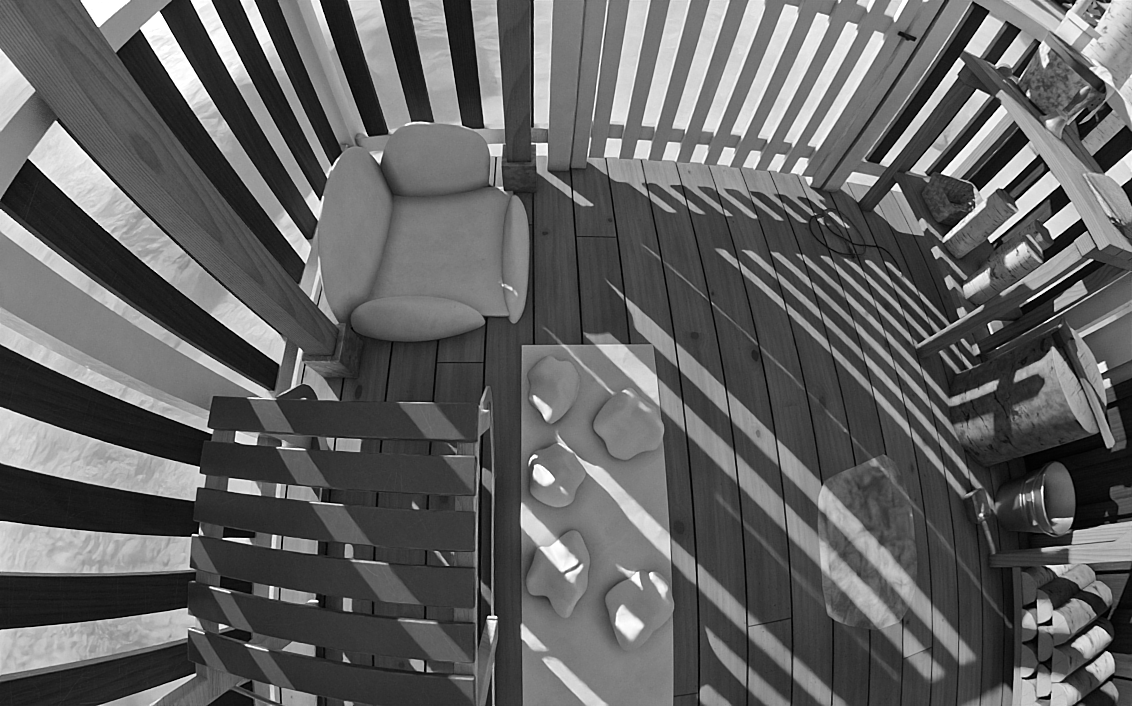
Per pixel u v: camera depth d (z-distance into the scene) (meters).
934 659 0.708
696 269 1.175
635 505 0.921
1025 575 0.659
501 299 1.116
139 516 0.447
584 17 0.840
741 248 1.209
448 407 0.574
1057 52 0.470
